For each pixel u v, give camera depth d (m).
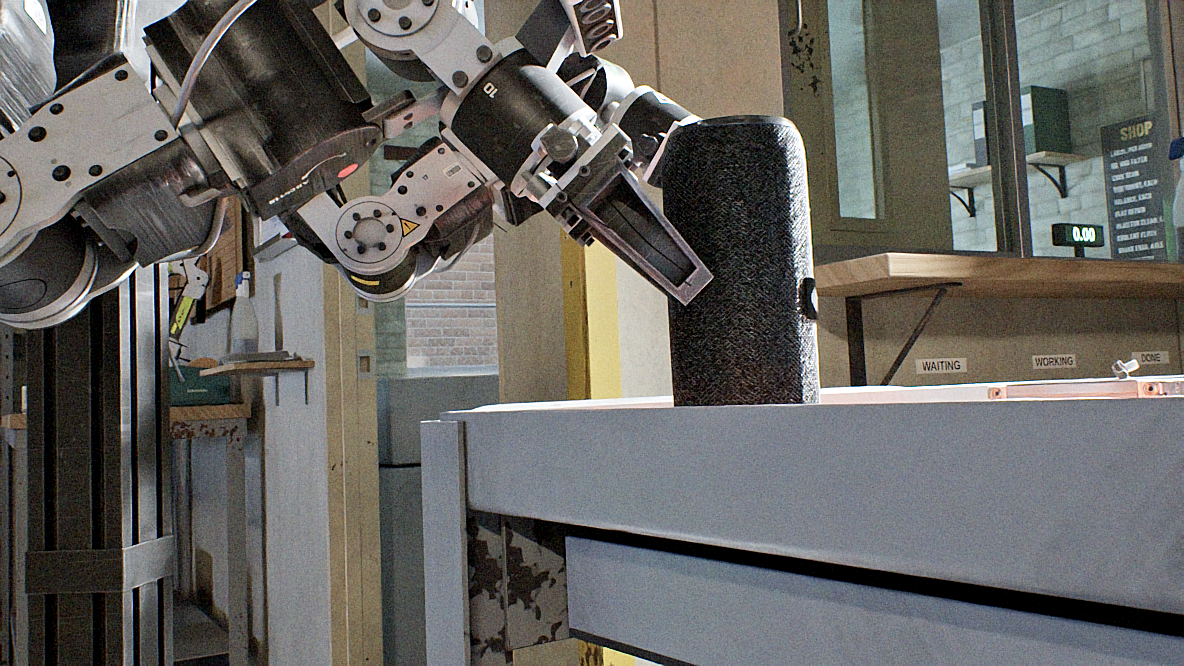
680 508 0.351
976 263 1.433
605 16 0.506
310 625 2.570
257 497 3.071
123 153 0.440
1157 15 2.261
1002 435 0.250
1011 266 1.469
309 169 0.484
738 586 0.388
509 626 0.488
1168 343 2.047
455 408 2.878
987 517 0.254
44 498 0.629
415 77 0.528
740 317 0.466
